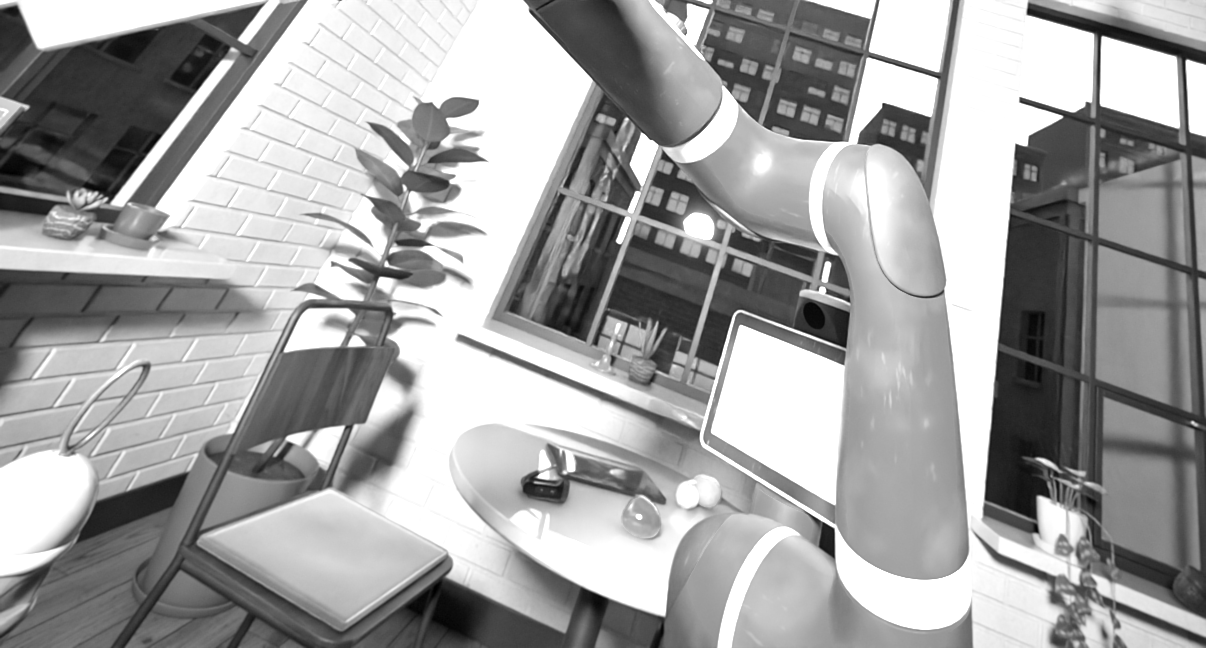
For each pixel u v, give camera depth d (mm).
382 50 2293
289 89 1901
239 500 1600
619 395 1944
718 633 519
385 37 2283
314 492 1372
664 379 2219
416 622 1804
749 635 503
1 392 1345
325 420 1363
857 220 494
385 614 1070
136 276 1579
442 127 2104
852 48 2872
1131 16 2869
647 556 959
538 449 1260
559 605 1873
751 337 781
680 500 1230
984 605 1876
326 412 1364
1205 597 1704
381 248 2351
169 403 1801
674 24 548
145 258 1355
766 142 590
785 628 494
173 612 1503
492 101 2638
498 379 2148
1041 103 2750
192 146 1714
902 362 459
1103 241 2470
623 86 511
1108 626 1857
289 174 2007
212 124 1756
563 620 1851
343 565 1133
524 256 2413
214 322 1879
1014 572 1914
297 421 1285
